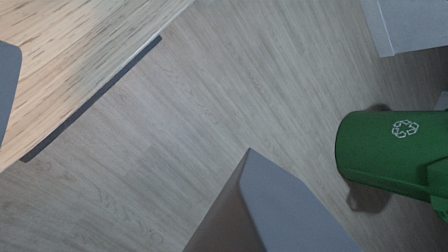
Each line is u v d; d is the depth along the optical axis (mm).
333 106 2080
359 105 2339
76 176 992
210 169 1370
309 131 1898
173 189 1242
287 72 1719
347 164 2055
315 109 1932
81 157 999
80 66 181
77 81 180
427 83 3358
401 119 1849
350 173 2088
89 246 1033
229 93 1427
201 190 1341
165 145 1207
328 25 1984
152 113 1162
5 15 160
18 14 163
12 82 53
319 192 2008
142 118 1135
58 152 954
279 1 1640
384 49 2446
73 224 996
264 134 1611
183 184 1274
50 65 171
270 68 1618
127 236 1120
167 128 1209
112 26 192
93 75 186
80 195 1004
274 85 1648
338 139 2092
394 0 2126
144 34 207
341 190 2208
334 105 2088
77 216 1002
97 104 1025
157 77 1169
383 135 1853
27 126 166
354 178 2115
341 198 2213
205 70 1324
